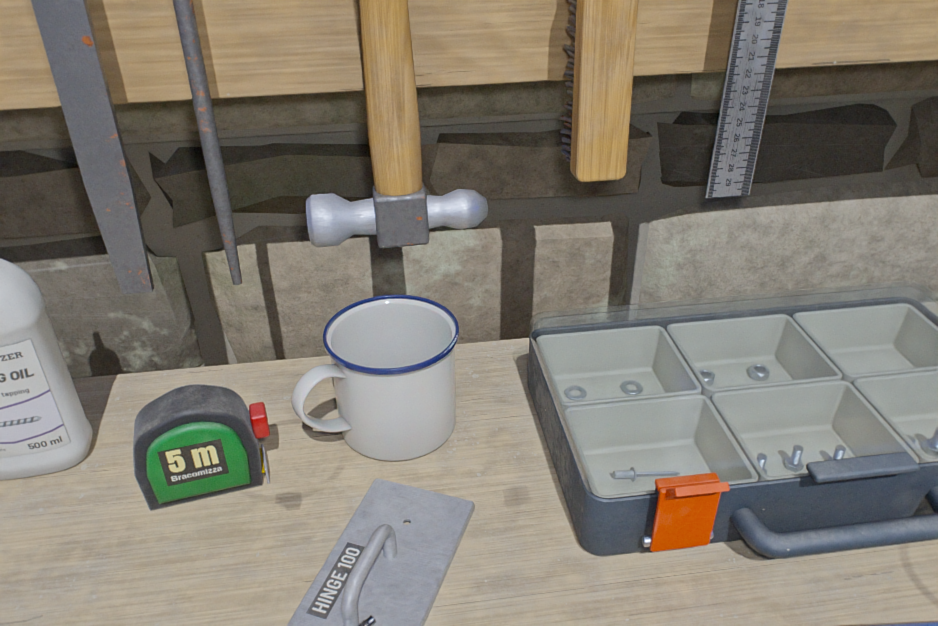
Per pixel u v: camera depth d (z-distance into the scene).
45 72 0.436
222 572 0.436
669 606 0.413
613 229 0.682
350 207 0.461
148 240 0.639
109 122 0.417
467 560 0.441
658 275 0.713
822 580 0.426
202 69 0.410
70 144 0.577
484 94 0.591
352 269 0.660
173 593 0.425
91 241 0.631
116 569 0.439
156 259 0.641
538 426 0.537
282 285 0.661
